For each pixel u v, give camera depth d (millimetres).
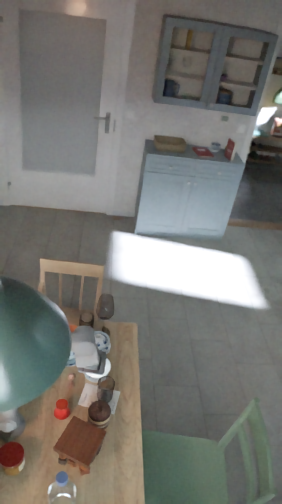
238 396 2424
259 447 1364
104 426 1373
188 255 3643
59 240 3560
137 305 2995
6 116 3403
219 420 2267
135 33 3053
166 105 3414
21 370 685
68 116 3449
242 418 1524
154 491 1485
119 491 1214
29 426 1354
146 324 2842
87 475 1242
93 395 1496
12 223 3683
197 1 2932
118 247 3597
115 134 3538
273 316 3095
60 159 3692
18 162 3670
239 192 4960
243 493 1926
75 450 1190
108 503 1179
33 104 3369
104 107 3401
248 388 2485
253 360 2688
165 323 2876
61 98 3351
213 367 2593
